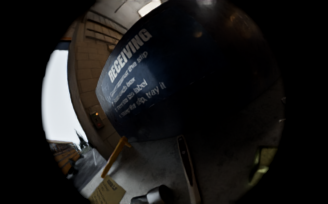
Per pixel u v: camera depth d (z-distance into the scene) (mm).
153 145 183
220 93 106
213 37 71
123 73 157
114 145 545
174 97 139
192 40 87
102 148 371
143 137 222
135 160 144
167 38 99
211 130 117
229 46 65
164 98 146
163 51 112
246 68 65
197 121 140
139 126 205
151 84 144
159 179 72
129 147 237
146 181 73
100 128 484
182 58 107
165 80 132
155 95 150
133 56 132
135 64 138
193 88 121
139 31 103
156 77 135
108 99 220
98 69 666
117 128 273
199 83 114
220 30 57
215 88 106
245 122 67
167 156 120
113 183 67
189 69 111
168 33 93
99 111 561
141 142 235
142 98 163
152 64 127
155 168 99
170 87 134
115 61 152
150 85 145
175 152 120
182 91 130
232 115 104
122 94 182
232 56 71
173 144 148
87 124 346
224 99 106
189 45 93
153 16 79
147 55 123
